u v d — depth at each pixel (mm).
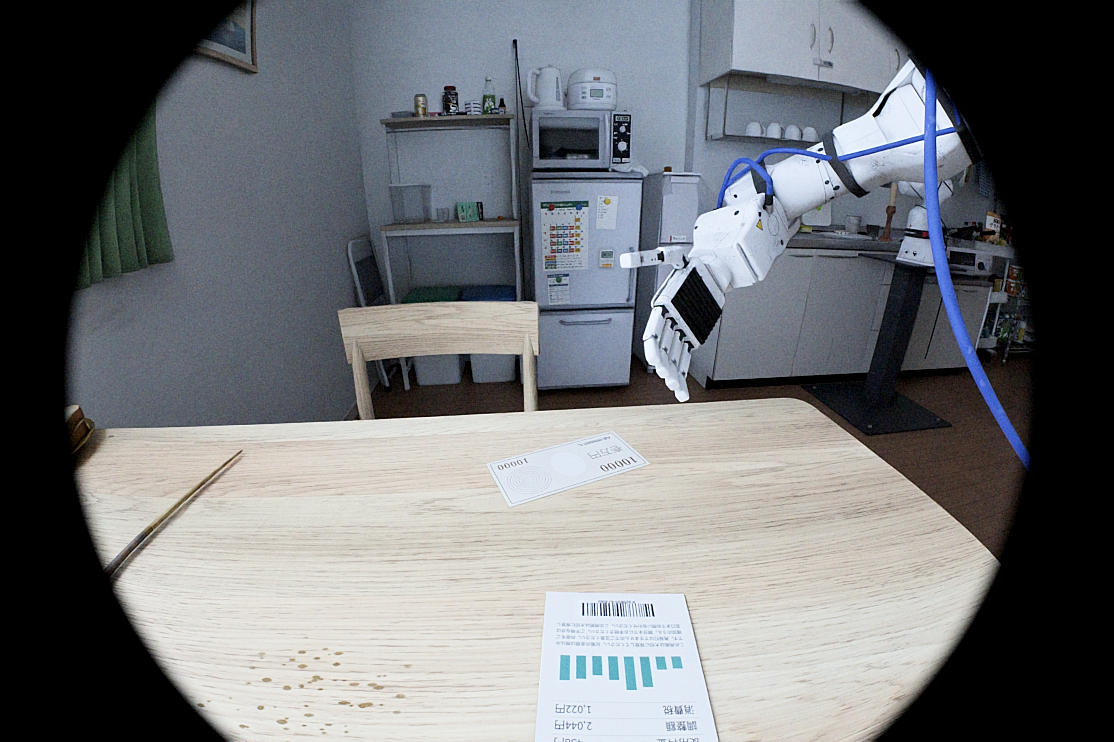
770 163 2251
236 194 1120
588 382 2163
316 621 275
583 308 2069
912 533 335
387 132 1963
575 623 277
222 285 1068
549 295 1965
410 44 1976
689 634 266
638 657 253
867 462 438
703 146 2192
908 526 343
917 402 2055
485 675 245
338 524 367
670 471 436
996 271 2633
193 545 332
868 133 450
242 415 1144
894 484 400
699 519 370
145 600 270
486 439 499
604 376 2158
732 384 2251
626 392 2228
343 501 396
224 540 341
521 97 2060
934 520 346
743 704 222
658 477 428
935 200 185
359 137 2130
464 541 350
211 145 989
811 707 214
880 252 1957
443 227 1967
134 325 762
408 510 386
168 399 860
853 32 1670
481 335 887
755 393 2196
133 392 756
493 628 276
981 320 2172
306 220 1569
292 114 1423
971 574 281
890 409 1967
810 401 2098
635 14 2004
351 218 2047
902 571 299
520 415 553
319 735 204
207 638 252
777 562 320
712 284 506
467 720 219
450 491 411
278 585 301
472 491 411
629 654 255
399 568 323
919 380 2315
